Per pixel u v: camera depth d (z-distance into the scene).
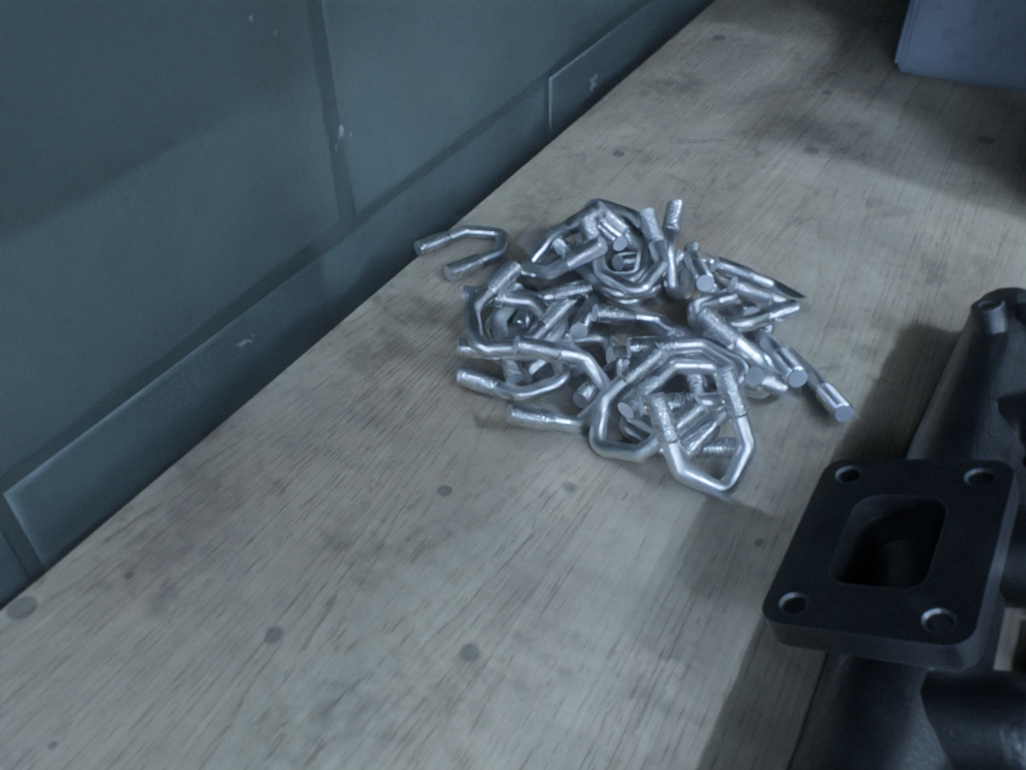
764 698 0.395
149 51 0.478
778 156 0.756
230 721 0.393
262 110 0.561
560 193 0.720
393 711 0.394
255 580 0.447
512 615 0.429
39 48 0.427
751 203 0.701
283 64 0.564
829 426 0.518
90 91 0.456
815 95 0.840
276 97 0.568
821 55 0.907
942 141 0.767
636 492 0.484
